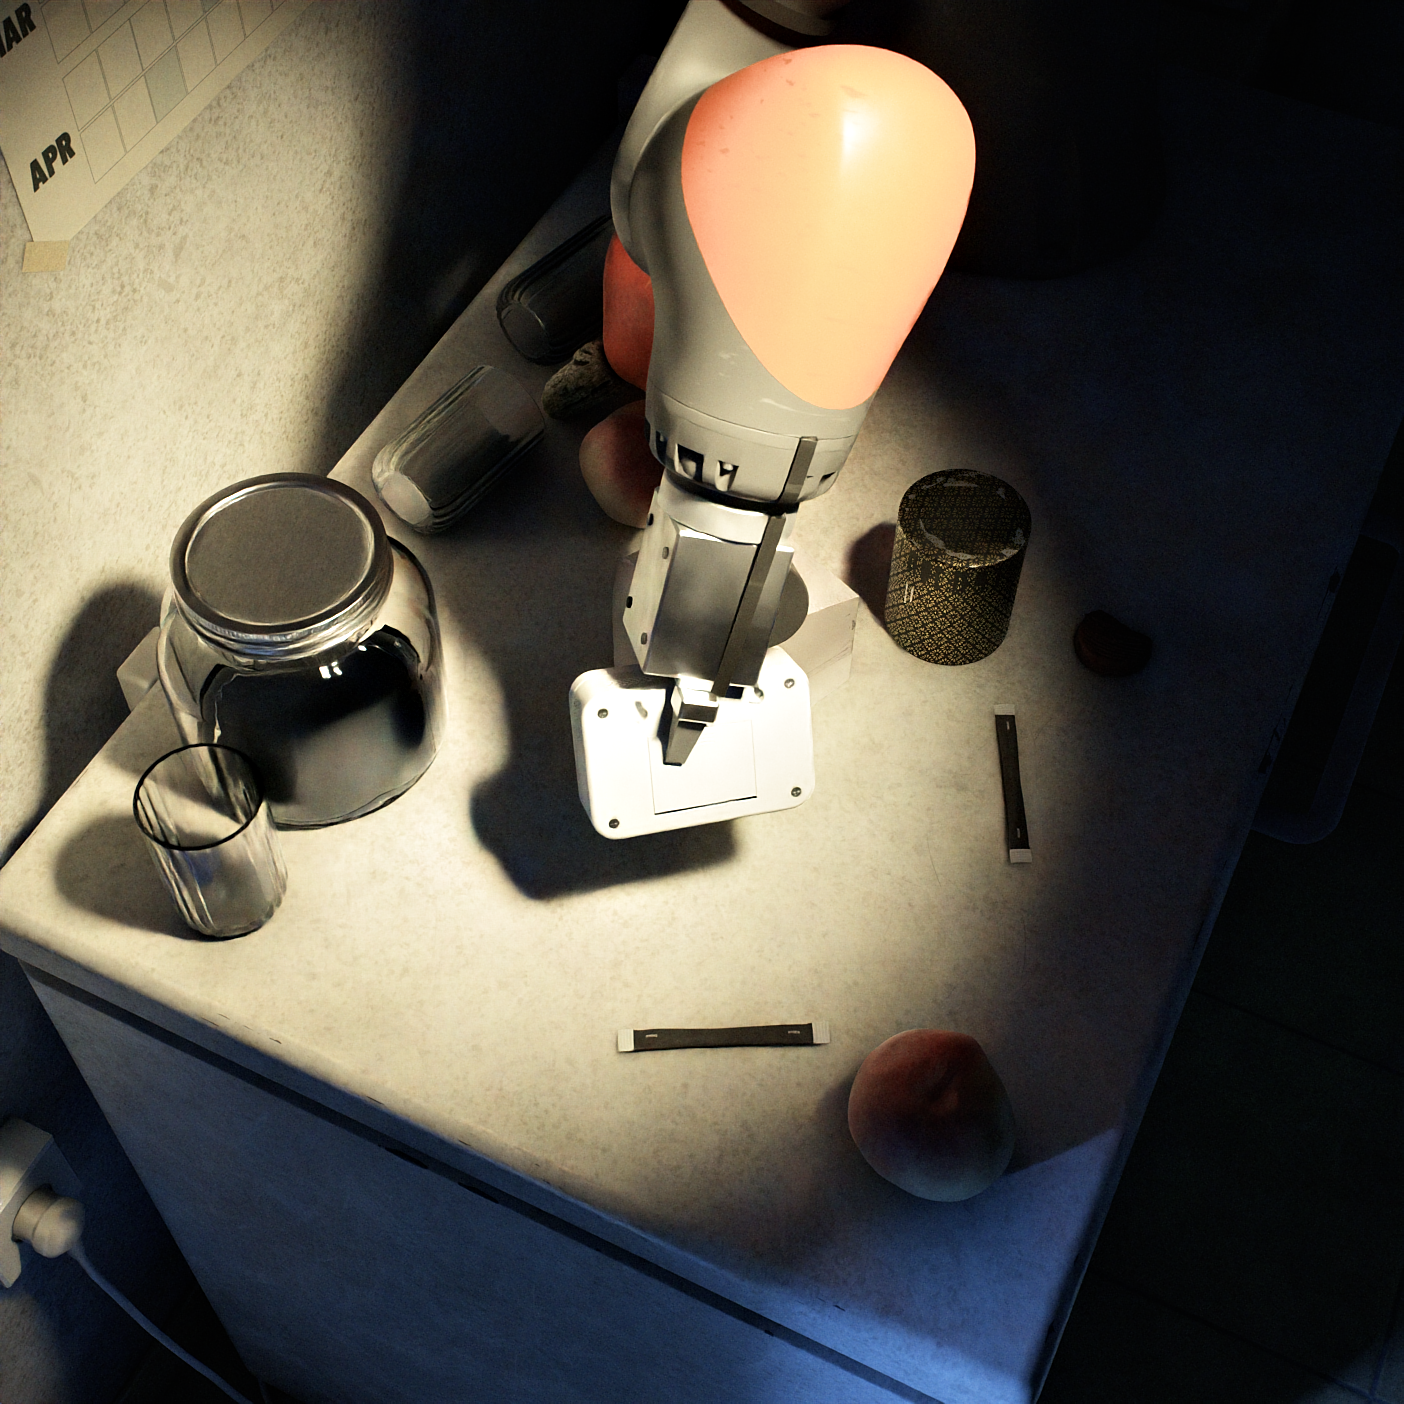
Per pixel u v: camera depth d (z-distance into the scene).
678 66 0.883
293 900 1.058
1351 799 2.140
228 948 1.039
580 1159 0.972
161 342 1.138
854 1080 0.954
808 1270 0.940
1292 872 2.081
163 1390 1.718
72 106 0.987
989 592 1.114
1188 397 1.308
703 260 0.835
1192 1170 1.875
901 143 0.805
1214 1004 1.983
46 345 1.040
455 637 1.170
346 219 1.282
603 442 1.176
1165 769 1.124
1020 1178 0.971
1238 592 1.206
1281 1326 1.785
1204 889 1.076
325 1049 1.005
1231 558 1.222
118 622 1.206
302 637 0.978
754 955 1.044
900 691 1.153
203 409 1.206
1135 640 1.163
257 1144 1.144
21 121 0.956
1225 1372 1.759
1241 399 1.308
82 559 1.145
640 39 1.617
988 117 1.305
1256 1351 1.771
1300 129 1.486
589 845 1.083
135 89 1.028
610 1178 0.966
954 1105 0.917
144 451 1.163
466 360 1.313
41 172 0.983
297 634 0.975
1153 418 1.295
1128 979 1.040
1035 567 1.214
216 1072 1.074
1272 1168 1.878
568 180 1.587
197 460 1.222
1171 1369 1.759
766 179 0.807
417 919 1.052
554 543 1.217
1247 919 2.045
